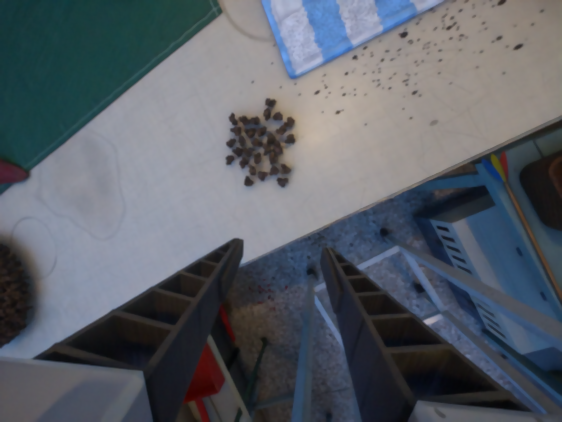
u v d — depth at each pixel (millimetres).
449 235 657
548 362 789
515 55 134
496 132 139
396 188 155
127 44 195
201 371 727
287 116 169
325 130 163
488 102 139
